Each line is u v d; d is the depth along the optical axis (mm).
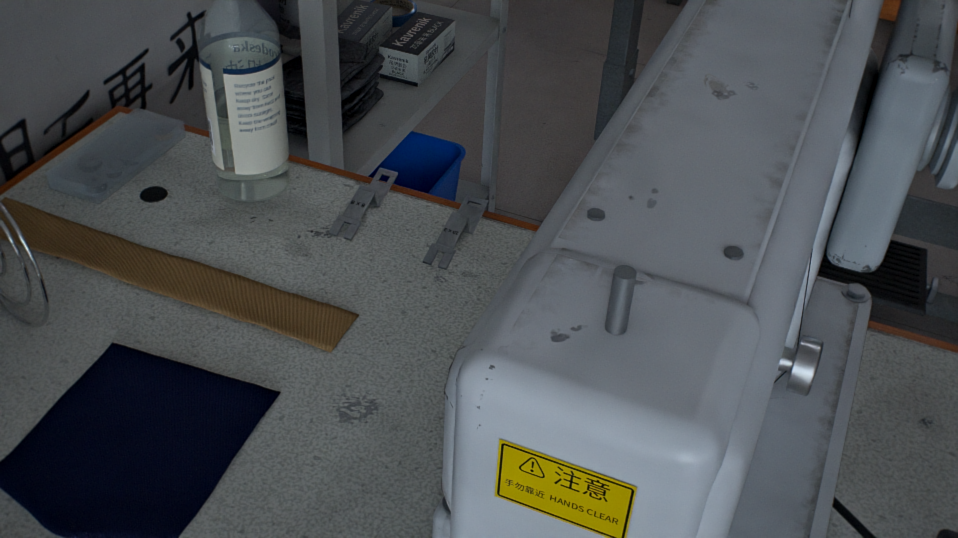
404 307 824
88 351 769
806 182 420
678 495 307
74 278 833
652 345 326
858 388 776
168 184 941
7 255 852
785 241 388
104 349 771
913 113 550
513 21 2974
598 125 1890
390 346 788
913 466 718
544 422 312
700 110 450
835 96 479
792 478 639
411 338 796
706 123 441
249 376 756
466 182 2177
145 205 915
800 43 506
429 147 2017
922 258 2028
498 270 866
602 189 398
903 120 555
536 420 313
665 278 355
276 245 879
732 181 407
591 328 331
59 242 863
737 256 367
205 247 872
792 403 690
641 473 307
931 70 537
